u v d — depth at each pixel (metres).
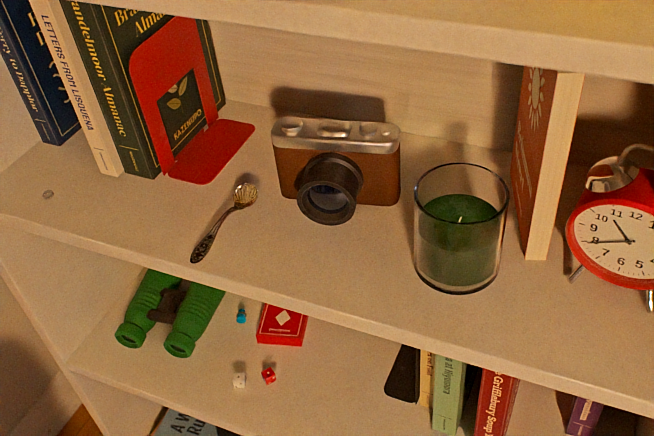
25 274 0.840
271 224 0.672
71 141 0.805
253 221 0.677
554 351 0.538
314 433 0.838
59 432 1.720
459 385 0.739
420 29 0.361
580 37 0.330
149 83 0.680
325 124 0.641
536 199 0.560
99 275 0.974
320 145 0.639
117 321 0.995
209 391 0.894
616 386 0.511
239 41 0.780
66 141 0.805
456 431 0.820
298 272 0.621
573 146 0.695
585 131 0.678
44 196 0.728
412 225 0.656
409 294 0.592
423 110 0.741
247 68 0.803
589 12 0.348
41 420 1.647
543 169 0.538
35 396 1.621
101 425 1.073
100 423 1.068
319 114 0.807
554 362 0.530
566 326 0.555
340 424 0.845
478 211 0.586
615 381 0.514
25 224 0.708
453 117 0.731
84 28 0.616
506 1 0.364
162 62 0.692
